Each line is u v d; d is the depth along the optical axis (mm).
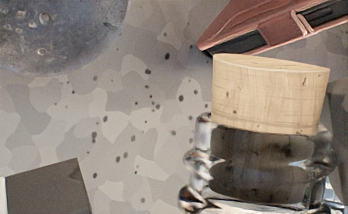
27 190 105
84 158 404
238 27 402
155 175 421
